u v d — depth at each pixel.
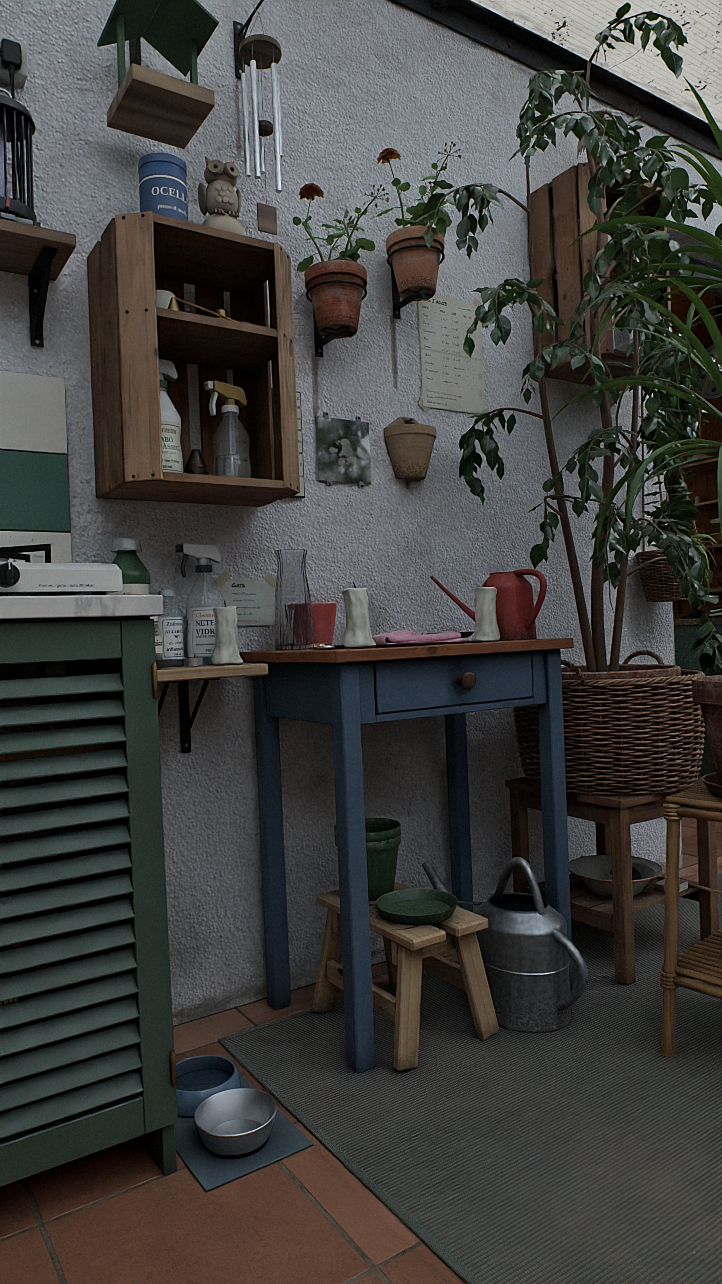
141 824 1.159
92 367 1.582
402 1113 1.316
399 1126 1.281
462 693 1.599
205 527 1.725
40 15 1.556
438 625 2.062
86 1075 1.114
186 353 1.639
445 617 2.074
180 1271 1.002
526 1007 1.564
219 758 1.732
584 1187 1.118
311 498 1.868
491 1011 1.552
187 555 1.641
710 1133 1.223
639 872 1.945
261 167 1.731
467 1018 1.634
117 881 1.149
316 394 1.880
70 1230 1.080
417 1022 1.459
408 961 1.463
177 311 1.461
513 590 1.745
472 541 2.131
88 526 1.591
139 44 1.658
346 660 1.422
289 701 1.624
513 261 2.233
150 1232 1.072
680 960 1.482
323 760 1.872
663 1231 1.027
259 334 1.554
